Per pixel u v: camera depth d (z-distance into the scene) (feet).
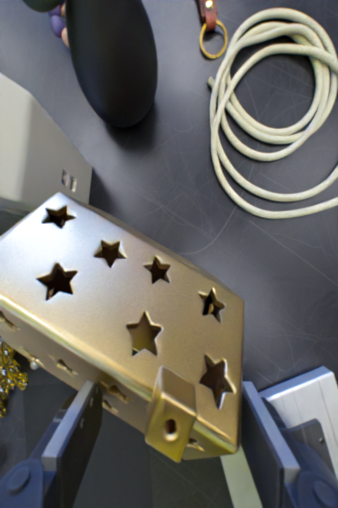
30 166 0.414
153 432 0.213
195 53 0.707
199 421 0.240
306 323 0.668
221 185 0.692
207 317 0.327
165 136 0.706
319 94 0.661
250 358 0.675
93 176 0.717
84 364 0.261
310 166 0.678
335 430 0.614
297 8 0.691
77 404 0.257
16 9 0.750
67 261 0.311
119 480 0.687
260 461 0.227
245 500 0.623
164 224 0.700
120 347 0.261
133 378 0.245
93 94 0.545
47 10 0.429
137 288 0.320
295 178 0.679
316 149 0.678
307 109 0.682
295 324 0.669
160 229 0.700
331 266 0.667
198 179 0.697
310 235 0.673
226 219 0.689
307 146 0.679
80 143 0.722
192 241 0.693
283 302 0.673
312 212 0.657
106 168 0.715
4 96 0.364
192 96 0.704
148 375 0.251
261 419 0.238
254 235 0.683
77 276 0.302
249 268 0.681
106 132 0.718
